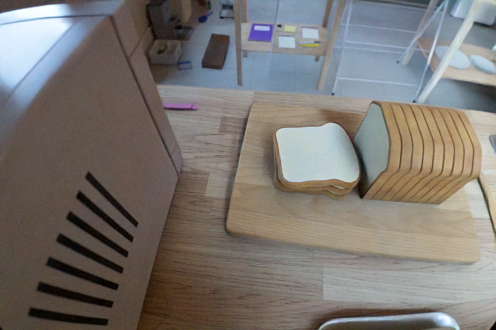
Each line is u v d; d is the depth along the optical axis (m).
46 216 0.147
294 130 0.389
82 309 0.181
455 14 2.523
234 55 2.131
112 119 0.212
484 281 0.306
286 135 0.384
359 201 0.362
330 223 0.344
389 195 0.341
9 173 0.119
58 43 0.169
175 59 2.042
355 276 0.324
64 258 0.163
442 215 0.345
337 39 2.265
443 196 0.329
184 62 1.975
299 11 2.577
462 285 0.307
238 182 0.383
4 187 0.116
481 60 1.686
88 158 0.185
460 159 0.277
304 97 0.519
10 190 0.120
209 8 2.612
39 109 0.136
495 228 0.346
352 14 2.553
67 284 0.165
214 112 0.498
